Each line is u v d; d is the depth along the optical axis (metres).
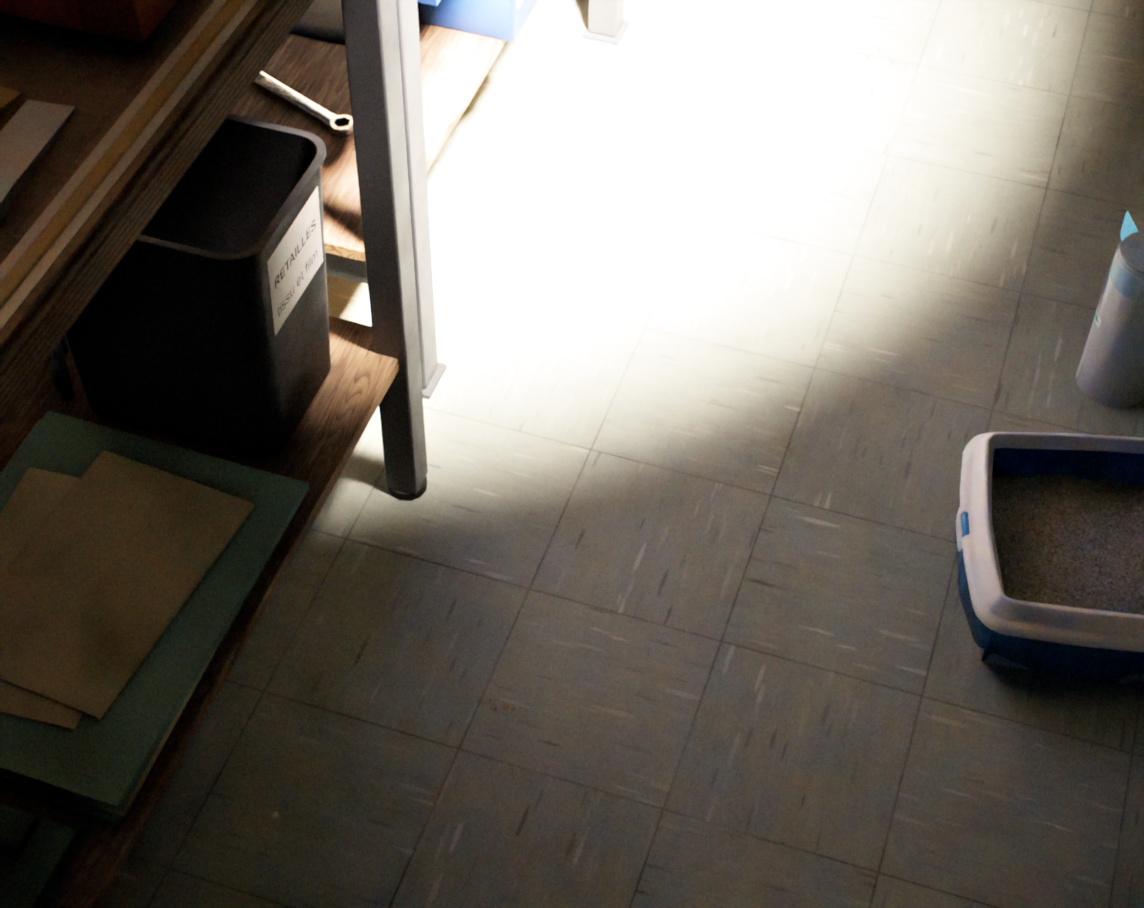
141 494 1.862
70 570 1.795
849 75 2.804
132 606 1.766
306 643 2.077
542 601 2.121
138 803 1.661
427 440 2.288
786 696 2.035
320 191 1.845
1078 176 2.647
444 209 2.585
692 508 2.218
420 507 2.215
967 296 2.475
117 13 1.285
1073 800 1.949
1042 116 2.741
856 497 2.232
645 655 2.071
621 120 2.724
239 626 1.796
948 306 2.461
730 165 2.656
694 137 2.699
